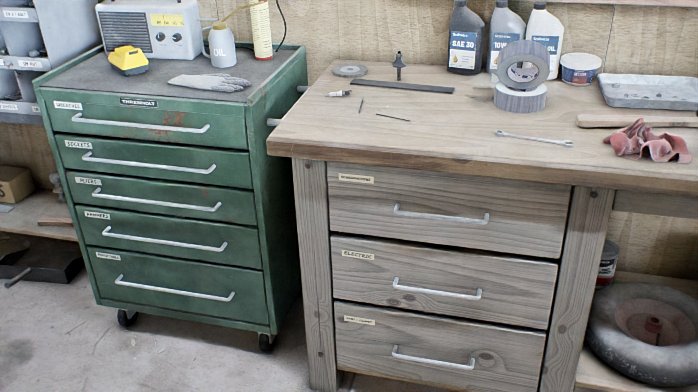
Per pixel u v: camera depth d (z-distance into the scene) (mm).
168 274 2058
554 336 1683
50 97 1821
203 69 1905
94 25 2166
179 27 1929
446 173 1522
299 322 2310
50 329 2313
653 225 2081
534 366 1748
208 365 2139
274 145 1558
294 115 1676
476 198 1535
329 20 2018
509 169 1429
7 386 2081
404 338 1819
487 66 1889
